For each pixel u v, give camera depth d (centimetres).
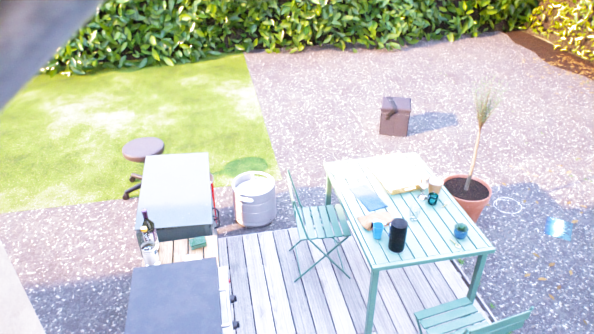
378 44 852.8
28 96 680.7
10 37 36.4
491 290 345.2
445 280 355.4
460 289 346.2
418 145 532.5
